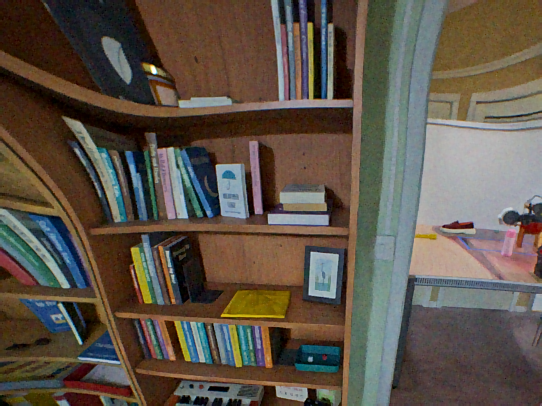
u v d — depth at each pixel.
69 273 0.981
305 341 1.241
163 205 0.830
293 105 0.620
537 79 2.267
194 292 1.021
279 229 0.766
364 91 0.827
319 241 1.044
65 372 1.273
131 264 0.943
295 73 0.643
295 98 0.672
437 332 2.900
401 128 0.873
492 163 2.496
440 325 3.012
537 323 3.059
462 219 2.788
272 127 0.877
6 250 0.959
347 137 0.875
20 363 1.340
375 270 1.110
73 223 0.793
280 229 0.766
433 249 2.190
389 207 0.985
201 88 0.830
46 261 0.958
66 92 0.660
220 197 0.843
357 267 1.111
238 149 0.917
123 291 0.992
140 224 0.811
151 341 1.091
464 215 2.767
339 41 0.751
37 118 0.744
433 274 1.772
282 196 0.753
